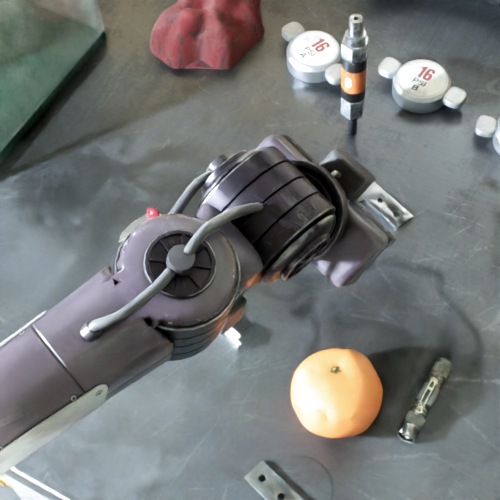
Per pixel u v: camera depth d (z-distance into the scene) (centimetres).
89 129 96.3
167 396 81.5
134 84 98.9
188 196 62.0
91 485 77.9
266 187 60.2
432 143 93.4
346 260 70.8
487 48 99.0
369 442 78.6
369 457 78.0
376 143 93.7
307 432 79.3
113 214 91.0
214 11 98.1
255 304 85.5
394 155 92.9
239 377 82.0
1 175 93.9
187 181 92.5
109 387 56.0
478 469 77.1
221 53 98.2
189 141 94.9
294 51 97.5
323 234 61.8
